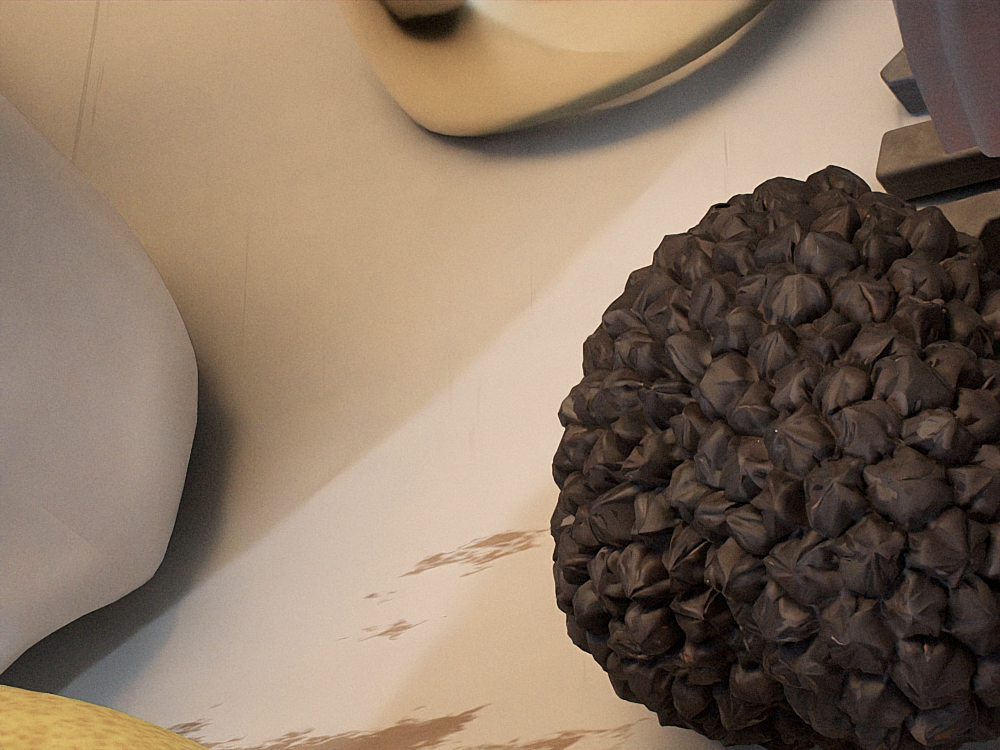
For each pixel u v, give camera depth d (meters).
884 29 0.284
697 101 0.289
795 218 0.221
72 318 0.262
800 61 0.286
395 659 0.261
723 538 0.211
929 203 0.267
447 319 0.285
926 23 0.074
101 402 0.263
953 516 0.201
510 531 0.264
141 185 0.319
